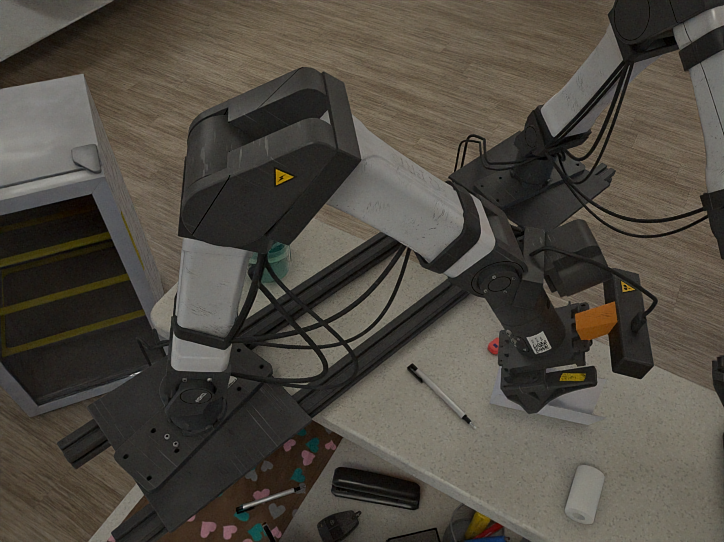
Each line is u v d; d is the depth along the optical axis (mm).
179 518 637
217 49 3305
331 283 861
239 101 437
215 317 537
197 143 429
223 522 966
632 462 728
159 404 723
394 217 470
